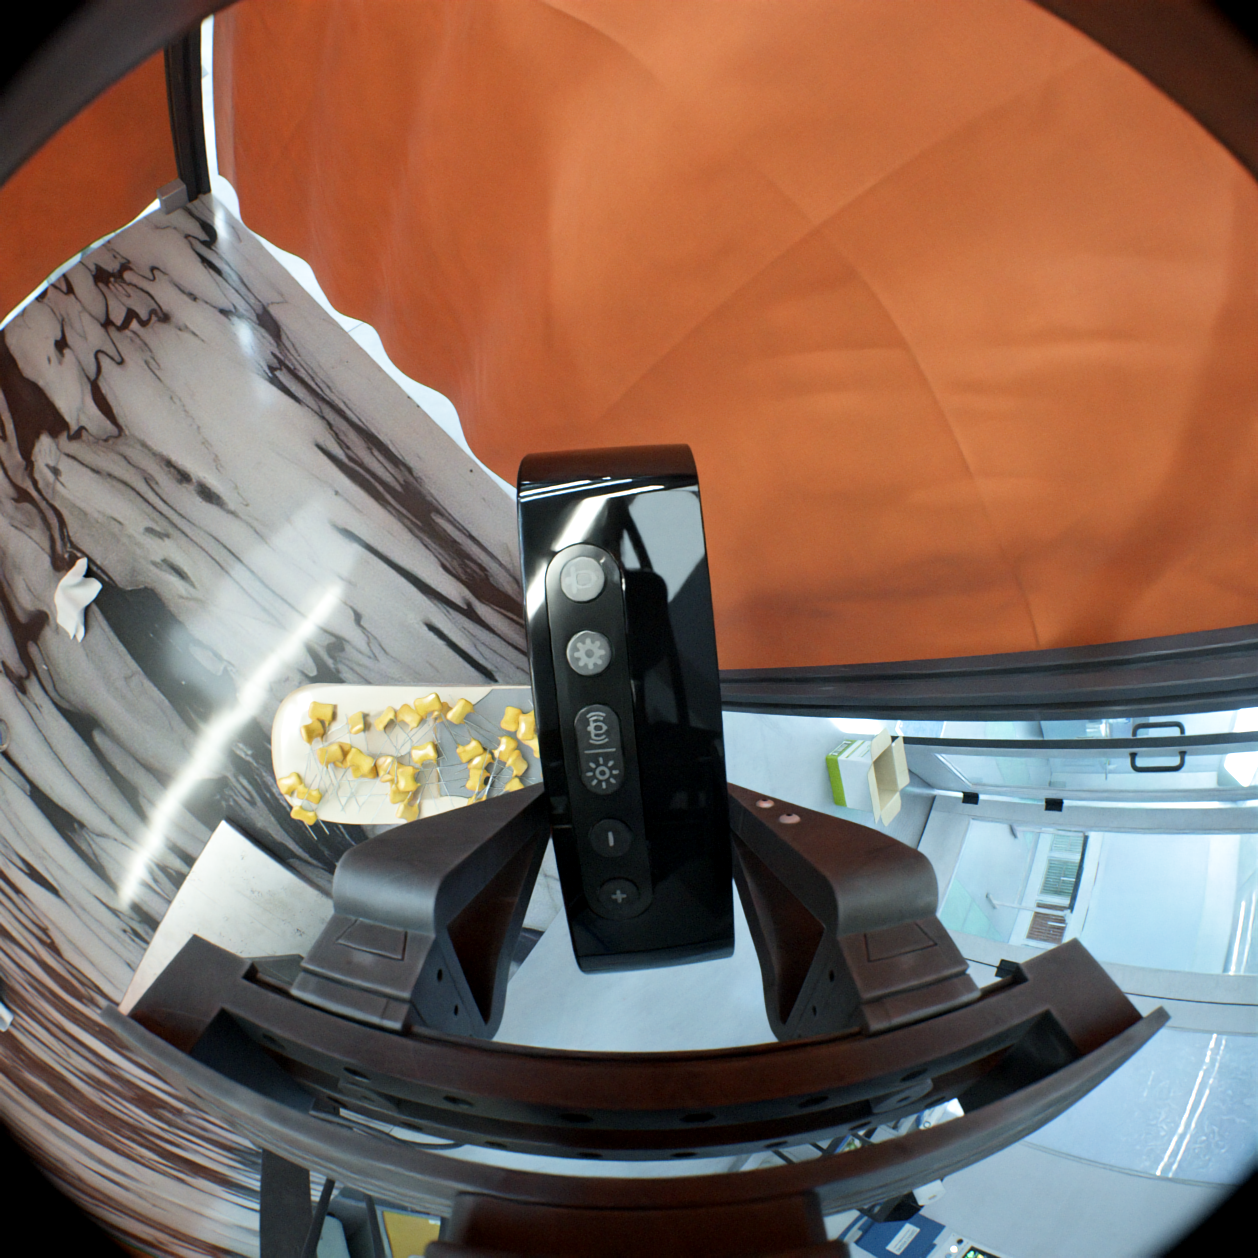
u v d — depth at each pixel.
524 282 0.299
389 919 0.056
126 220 0.232
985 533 0.245
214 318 0.345
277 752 0.204
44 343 0.194
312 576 0.411
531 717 0.257
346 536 0.435
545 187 0.233
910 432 0.239
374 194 0.282
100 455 0.268
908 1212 0.604
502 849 0.086
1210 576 0.151
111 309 0.254
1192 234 0.065
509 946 0.085
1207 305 0.078
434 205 0.265
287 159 0.262
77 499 0.251
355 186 0.270
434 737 0.235
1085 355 0.141
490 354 0.387
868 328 0.217
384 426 0.467
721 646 0.583
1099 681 0.213
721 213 0.193
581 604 0.108
